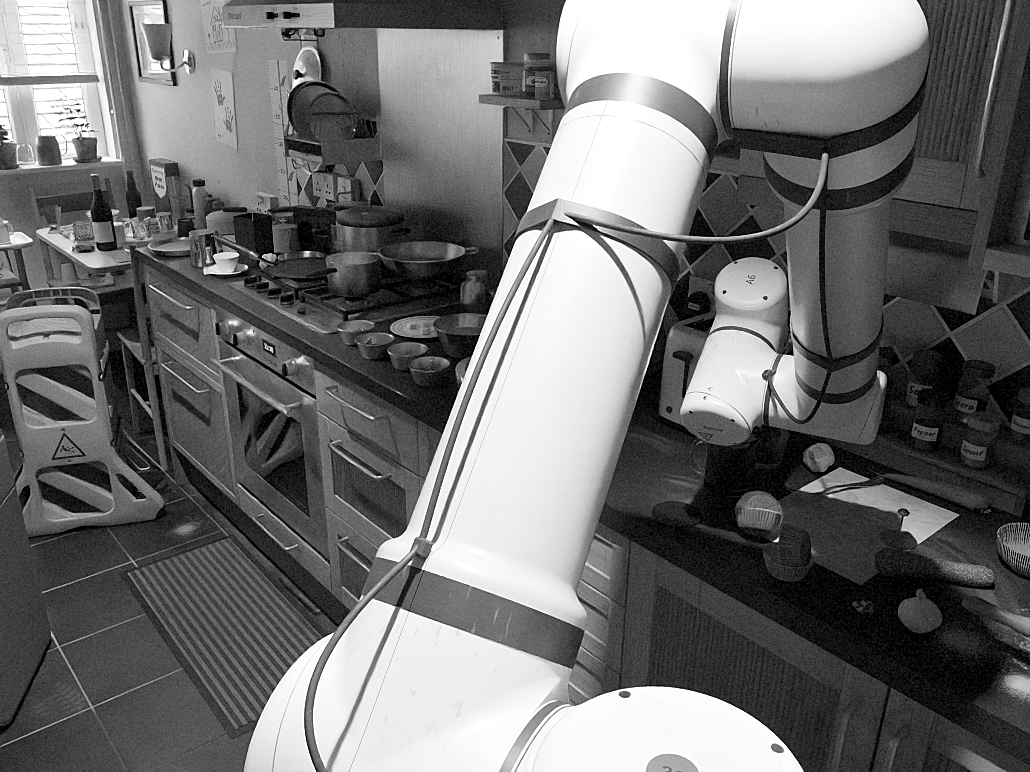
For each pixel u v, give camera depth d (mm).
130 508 3035
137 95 4378
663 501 1413
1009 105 997
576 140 677
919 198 1191
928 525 1349
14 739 2128
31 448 2853
